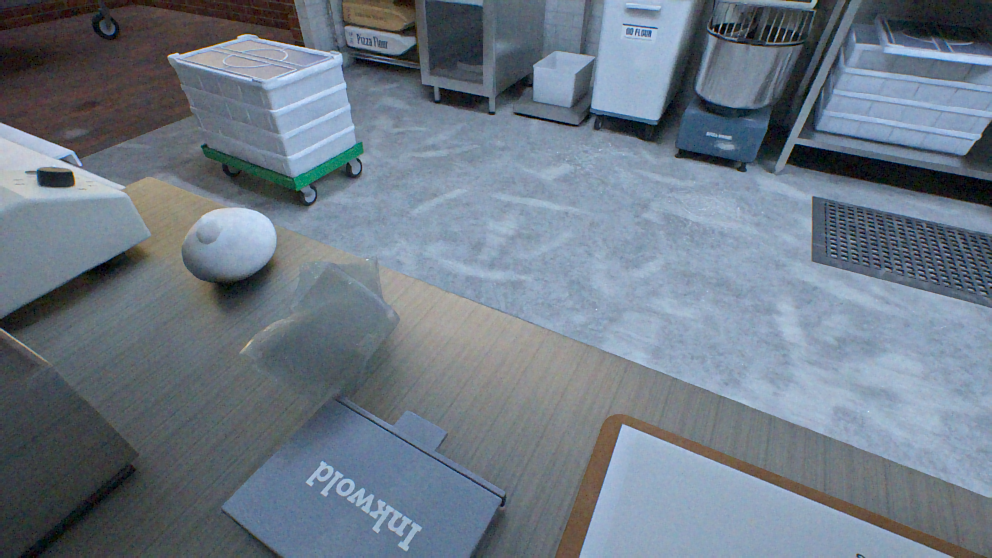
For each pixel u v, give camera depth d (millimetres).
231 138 2027
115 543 220
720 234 1946
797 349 1481
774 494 233
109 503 234
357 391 284
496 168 2376
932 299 1652
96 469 230
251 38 2149
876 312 1604
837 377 1400
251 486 224
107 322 327
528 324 325
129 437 261
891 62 1962
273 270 369
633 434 258
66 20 4704
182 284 357
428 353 306
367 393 282
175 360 302
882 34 2003
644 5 2153
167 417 270
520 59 2899
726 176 2311
